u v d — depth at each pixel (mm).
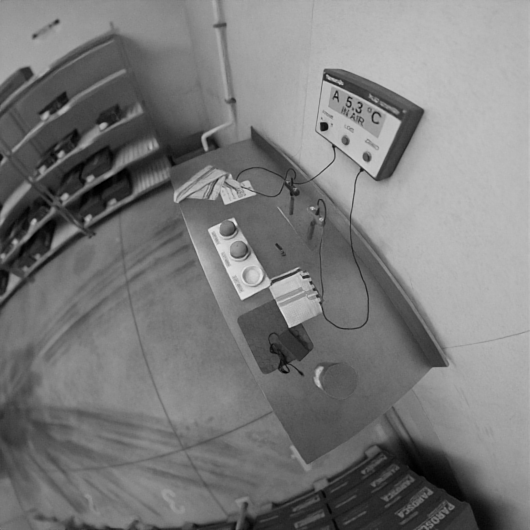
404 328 611
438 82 226
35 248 1427
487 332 360
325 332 617
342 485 790
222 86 1195
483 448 359
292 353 572
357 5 209
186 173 957
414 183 434
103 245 1822
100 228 1931
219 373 1327
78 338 1380
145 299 1564
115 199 1776
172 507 801
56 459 758
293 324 614
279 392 541
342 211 800
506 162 195
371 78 354
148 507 761
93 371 1265
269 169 946
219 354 1387
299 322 617
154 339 1421
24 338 1298
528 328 233
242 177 923
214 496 896
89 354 1327
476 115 202
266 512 777
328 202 746
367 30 255
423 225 469
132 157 1549
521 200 196
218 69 1078
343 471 986
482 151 233
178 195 876
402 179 463
